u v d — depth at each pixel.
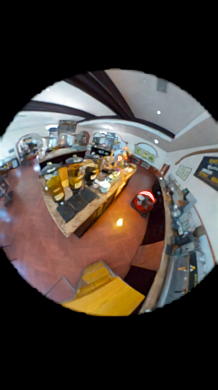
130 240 1.353
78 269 0.497
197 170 0.720
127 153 1.475
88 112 1.845
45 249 0.455
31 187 1.166
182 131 0.710
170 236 0.680
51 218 1.058
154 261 0.470
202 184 0.528
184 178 1.436
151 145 5.399
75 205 0.694
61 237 0.888
